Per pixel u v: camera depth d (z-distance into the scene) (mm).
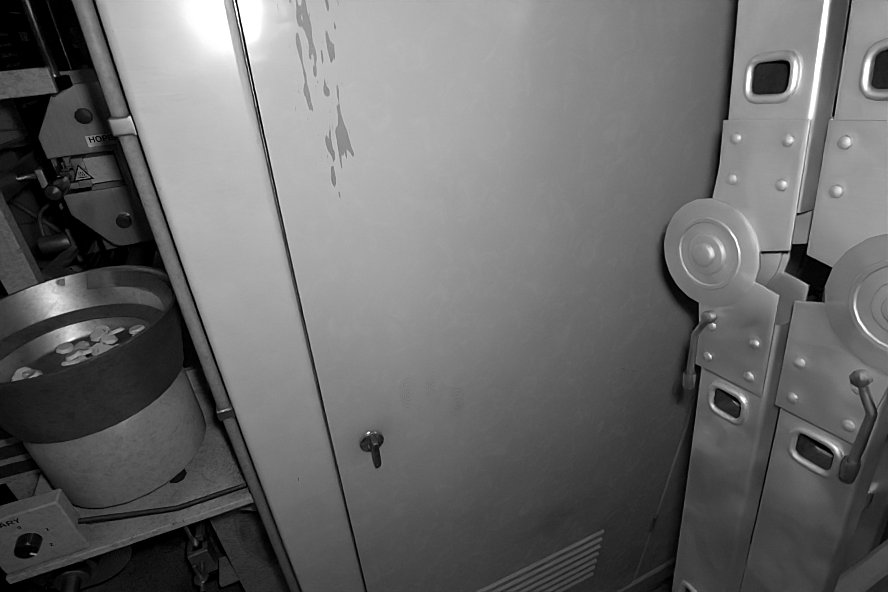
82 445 513
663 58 514
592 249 604
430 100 433
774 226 357
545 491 831
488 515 792
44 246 825
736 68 357
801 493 388
